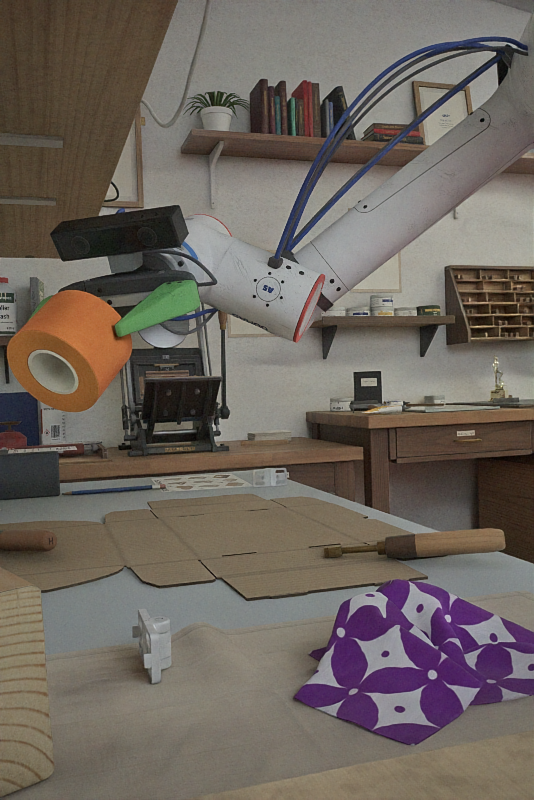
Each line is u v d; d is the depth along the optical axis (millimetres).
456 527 3289
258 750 365
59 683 457
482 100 3304
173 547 823
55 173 840
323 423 2866
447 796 177
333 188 3100
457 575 679
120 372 2580
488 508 3136
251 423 3006
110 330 595
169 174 2897
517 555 2958
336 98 2910
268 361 3024
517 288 3279
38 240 1210
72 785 339
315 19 3068
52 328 567
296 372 3060
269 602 614
